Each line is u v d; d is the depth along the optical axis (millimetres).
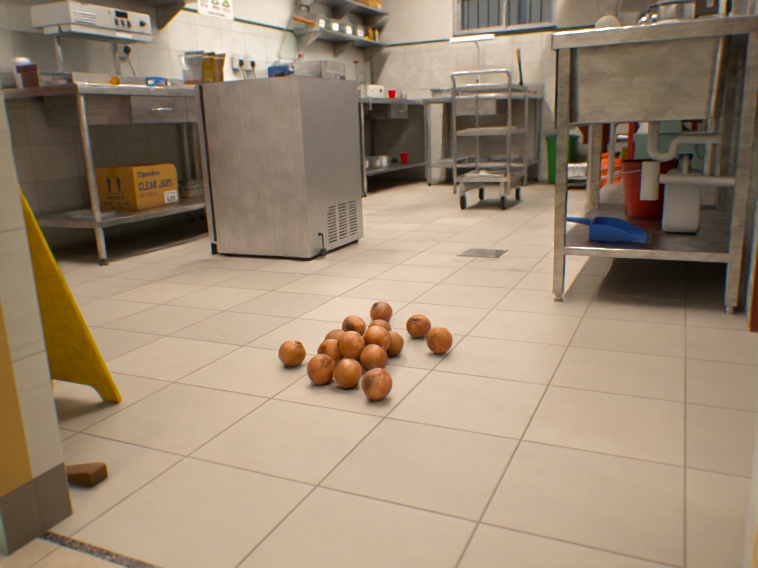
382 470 1224
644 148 4642
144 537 1049
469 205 5058
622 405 1458
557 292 2293
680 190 2372
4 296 981
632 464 1210
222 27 5001
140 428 1439
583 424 1375
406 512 1088
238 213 3276
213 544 1024
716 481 1143
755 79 1903
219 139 3221
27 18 3531
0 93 955
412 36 7095
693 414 1401
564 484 1153
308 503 1126
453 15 6885
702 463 1204
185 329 2152
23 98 3523
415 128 7320
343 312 2276
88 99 3443
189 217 4802
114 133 4120
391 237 3757
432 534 1027
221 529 1062
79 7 3303
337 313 2267
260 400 1563
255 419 1461
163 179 3817
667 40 1997
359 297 2468
